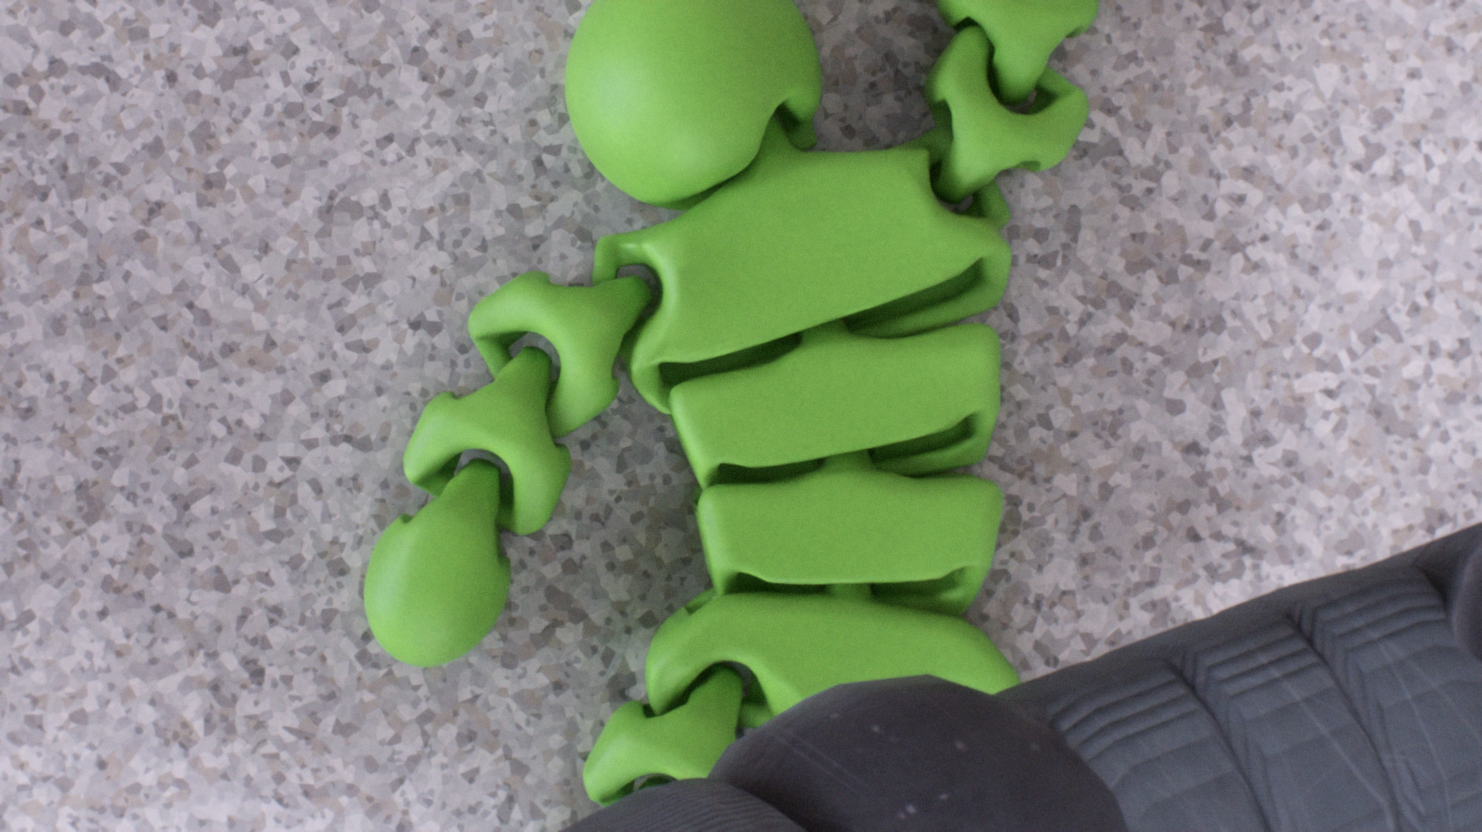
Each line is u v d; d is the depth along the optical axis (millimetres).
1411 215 249
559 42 248
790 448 234
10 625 245
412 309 247
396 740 246
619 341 235
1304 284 248
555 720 246
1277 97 249
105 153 247
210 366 247
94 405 246
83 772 245
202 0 248
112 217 247
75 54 247
